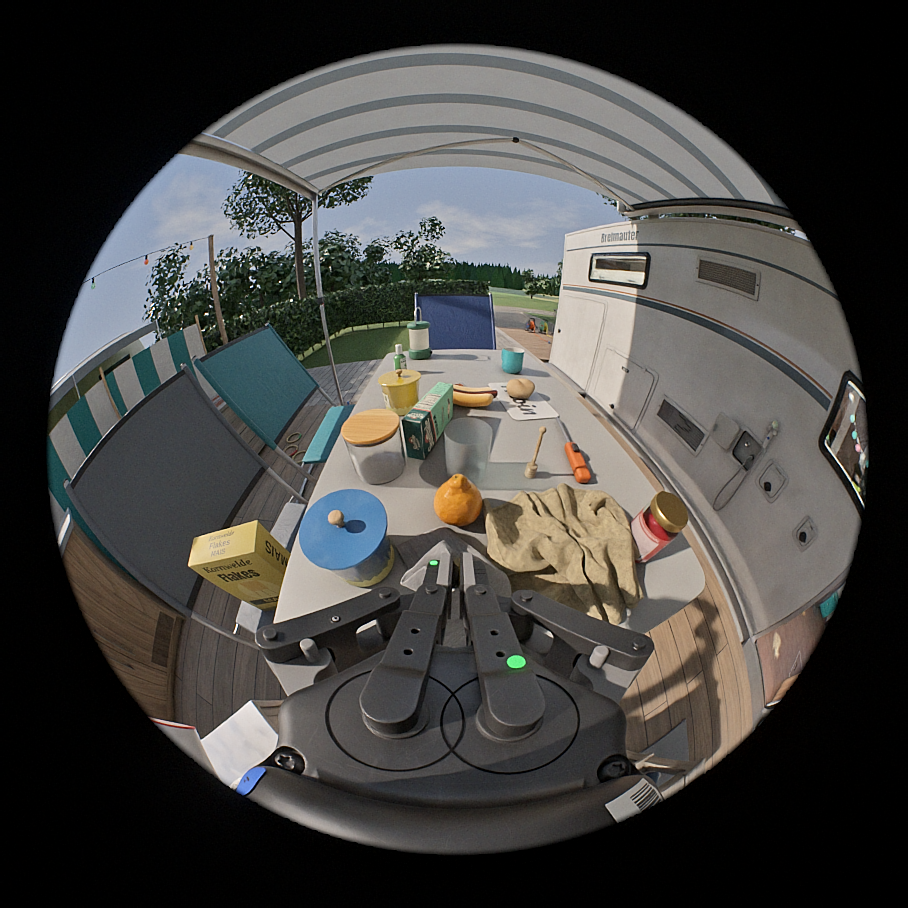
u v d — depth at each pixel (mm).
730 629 363
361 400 653
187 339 906
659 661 449
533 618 67
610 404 2015
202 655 309
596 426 564
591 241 1610
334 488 386
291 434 1683
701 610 550
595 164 467
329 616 58
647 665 458
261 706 128
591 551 252
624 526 261
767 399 441
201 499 363
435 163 729
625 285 1414
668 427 1302
